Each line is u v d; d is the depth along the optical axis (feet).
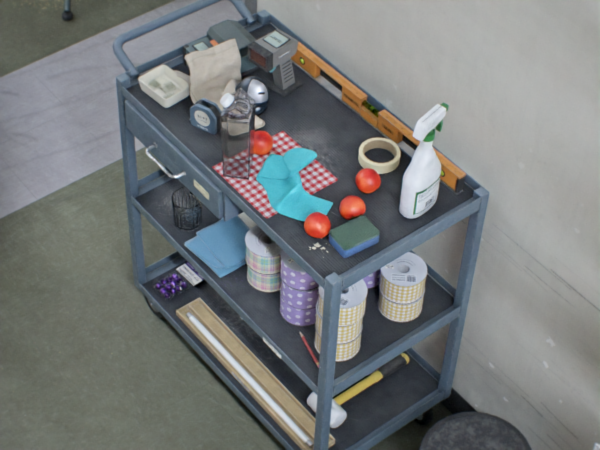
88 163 13.957
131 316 12.518
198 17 15.778
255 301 10.562
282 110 10.299
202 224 11.133
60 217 13.392
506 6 8.740
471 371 11.257
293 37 10.885
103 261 12.994
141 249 11.840
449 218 9.460
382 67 10.284
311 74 10.568
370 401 11.317
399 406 11.289
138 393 11.892
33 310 12.524
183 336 11.798
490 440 10.272
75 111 14.529
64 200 13.563
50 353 12.170
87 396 11.845
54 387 11.900
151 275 12.246
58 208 13.480
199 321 11.857
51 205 13.507
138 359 12.163
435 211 9.585
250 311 10.487
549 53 8.601
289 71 10.341
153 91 10.240
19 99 14.645
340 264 9.194
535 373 10.455
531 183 9.398
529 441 10.989
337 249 9.256
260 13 11.027
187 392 11.921
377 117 10.132
